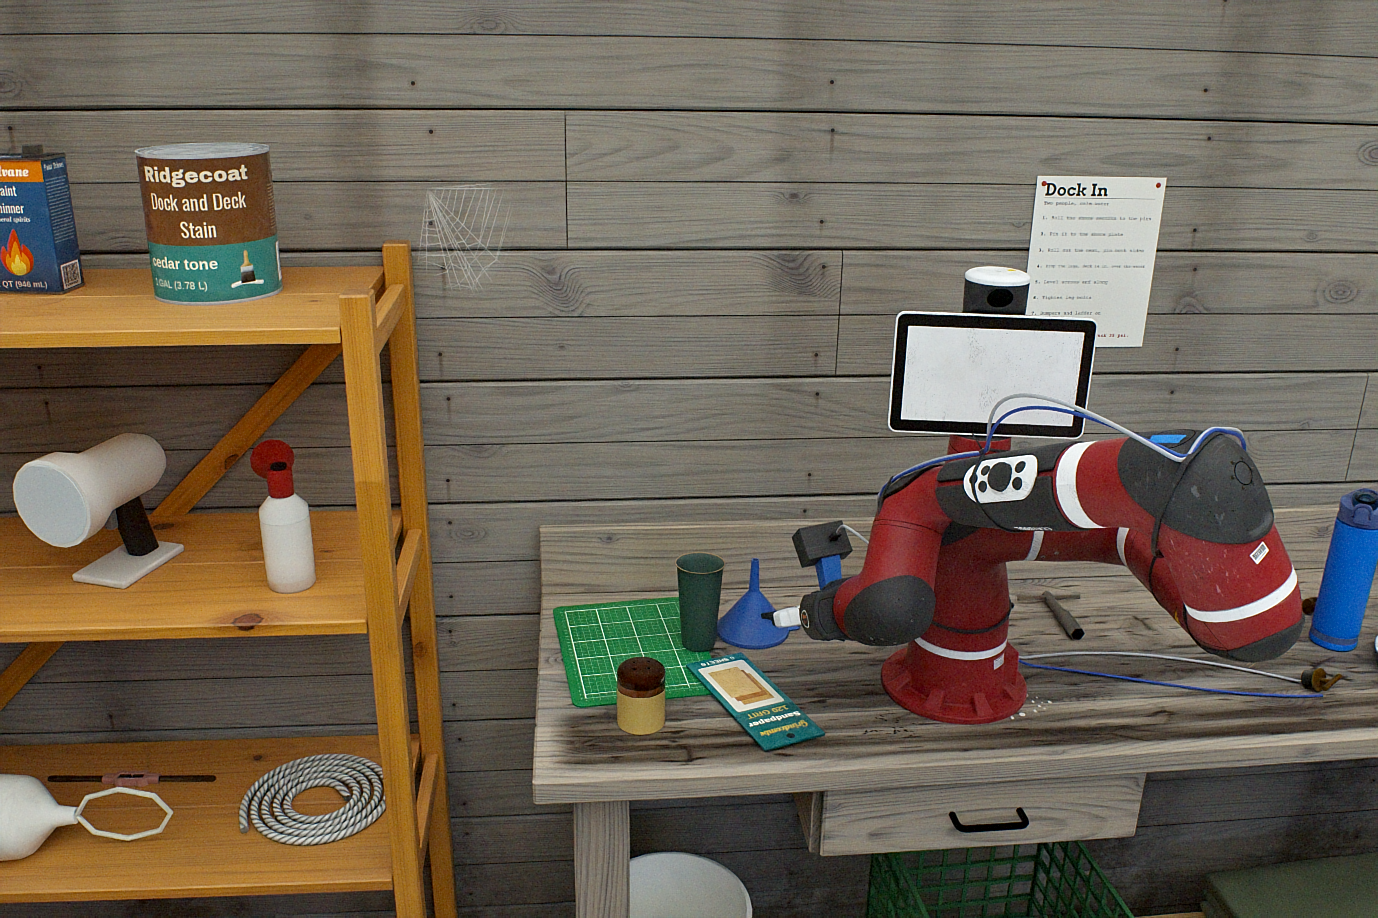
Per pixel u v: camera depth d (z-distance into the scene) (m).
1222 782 2.262
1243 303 1.912
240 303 1.499
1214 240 1.868
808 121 1.740
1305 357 1.958
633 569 1.925
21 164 1.477
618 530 1.898
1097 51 1.745
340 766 1.909
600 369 1.843
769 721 1.573
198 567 1.663
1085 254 1.852
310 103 1.661
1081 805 1.581
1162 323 1.910
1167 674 1.715
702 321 1.832
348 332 1.390
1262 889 2.112
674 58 1.690
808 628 1.462
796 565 1.953
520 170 1.723
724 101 1.718
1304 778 2.281
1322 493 2.055
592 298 1.802
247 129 1.664
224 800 1.834
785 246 1.804
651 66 1.690
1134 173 1.817
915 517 1.363
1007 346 1.474
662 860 1.969
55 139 1.641
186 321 1.407
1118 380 1.938
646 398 1.867
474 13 1.641
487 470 1.882
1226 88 1.784
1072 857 1.985
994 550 1.463
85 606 1.544
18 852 1.654
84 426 1.791
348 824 1.771
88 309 1.459
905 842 1.572
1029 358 1.477
